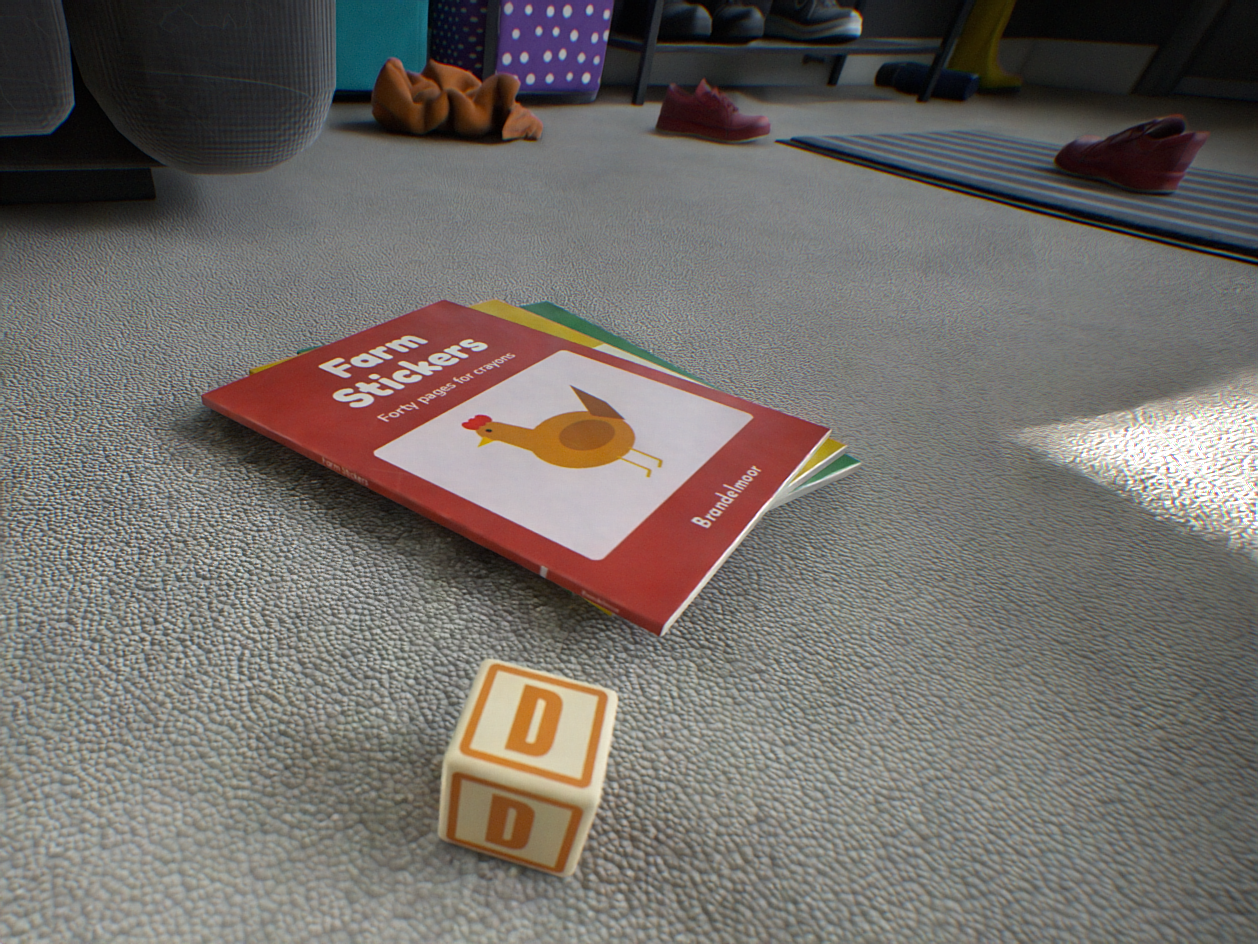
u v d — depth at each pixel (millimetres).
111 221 636
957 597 298
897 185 913
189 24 475
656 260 626
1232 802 228
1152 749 242
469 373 392
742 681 257
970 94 1579
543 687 196
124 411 381
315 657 255
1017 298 595
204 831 203
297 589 282
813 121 1298
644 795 219
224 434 367
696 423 363
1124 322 560
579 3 1178
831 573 306
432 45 1287
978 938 191
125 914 184
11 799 207
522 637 268
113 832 201
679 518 299
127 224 631
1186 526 347
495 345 423
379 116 1005
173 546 298
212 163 560
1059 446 403
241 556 295
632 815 214
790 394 437
